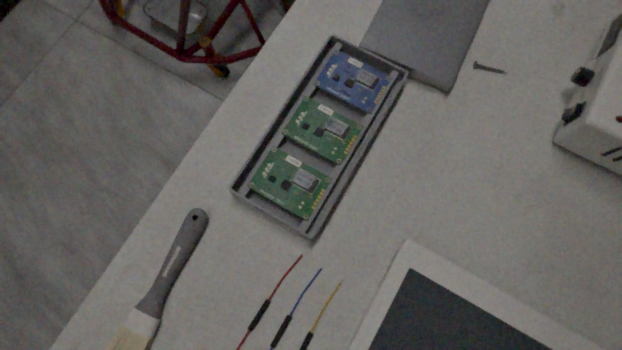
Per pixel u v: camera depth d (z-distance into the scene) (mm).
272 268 395
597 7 477
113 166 1224
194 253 400
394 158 426
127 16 1378
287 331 378
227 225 408
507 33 469
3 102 1290
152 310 373
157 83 1303
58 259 1146
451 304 365
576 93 429
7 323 1098
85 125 1264
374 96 428
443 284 372
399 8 456
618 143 373
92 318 383
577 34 467
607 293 385
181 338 378
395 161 425
